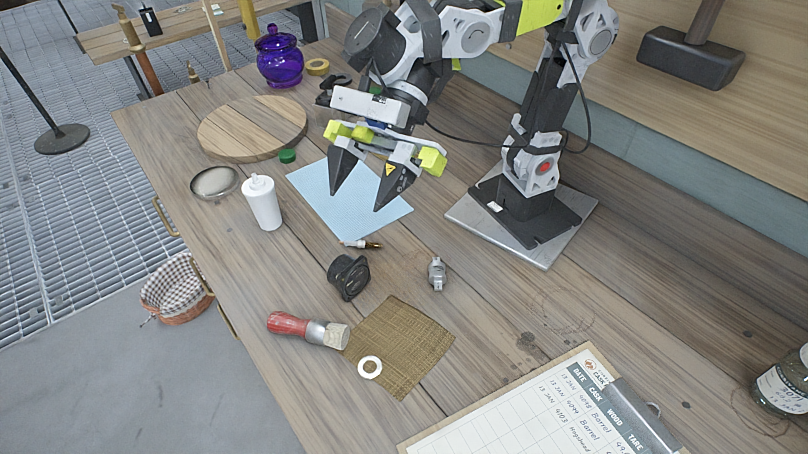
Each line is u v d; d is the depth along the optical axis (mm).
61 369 1606
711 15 515
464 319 682
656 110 679
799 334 644
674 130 671
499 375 619
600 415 571
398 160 493
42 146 2537
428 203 862
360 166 943
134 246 2049
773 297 662
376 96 469
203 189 899
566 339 652
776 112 557
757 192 639
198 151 1007
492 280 730
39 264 1956
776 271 641
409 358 640
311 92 1168
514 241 772
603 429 559
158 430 1444
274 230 827
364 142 533
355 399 603
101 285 1873
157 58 3330
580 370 613
